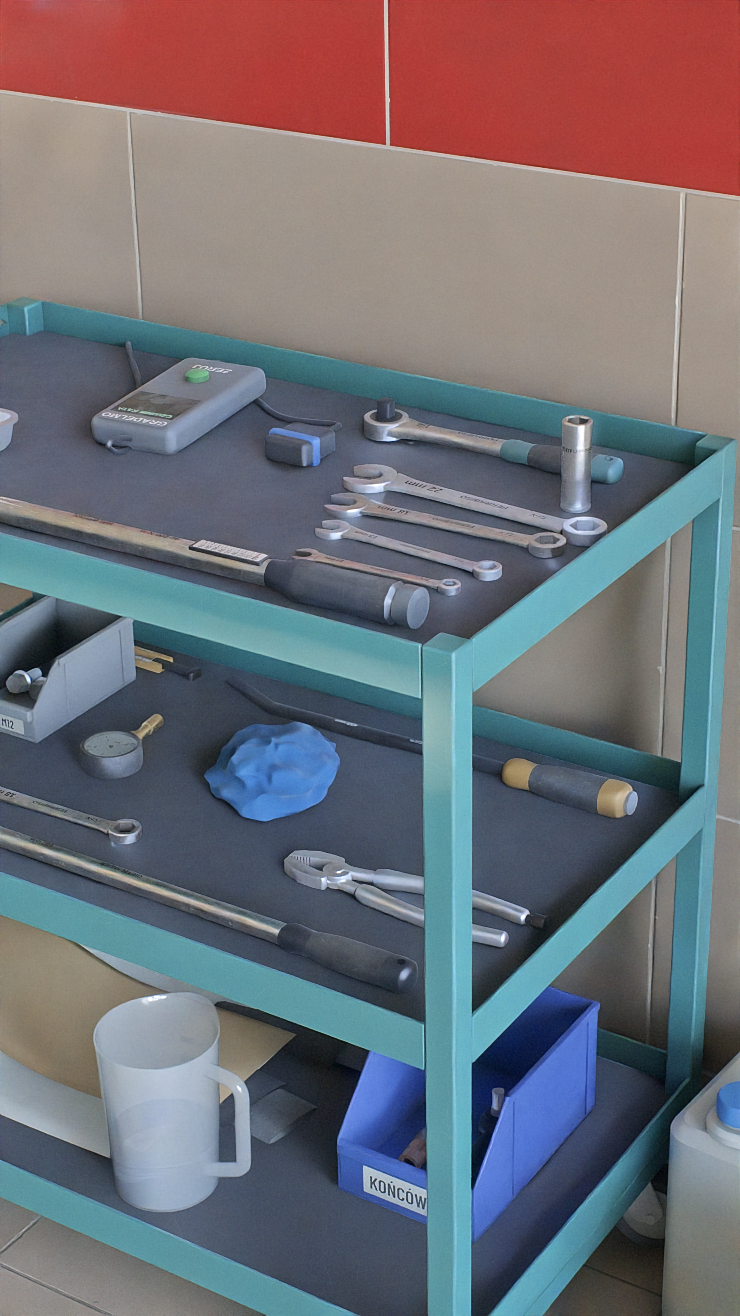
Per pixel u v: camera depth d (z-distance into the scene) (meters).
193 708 2.371
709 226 2.007
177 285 2.352
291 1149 2.263
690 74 1.962
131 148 2.315
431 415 2.173
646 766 2.214
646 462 2.061
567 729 2.304
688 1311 2.240
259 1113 2.294
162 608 1.807
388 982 1.912
